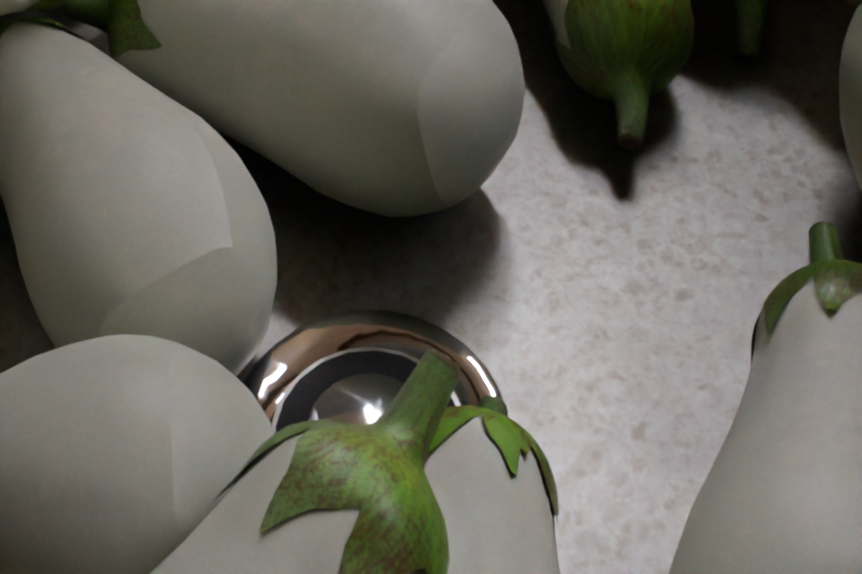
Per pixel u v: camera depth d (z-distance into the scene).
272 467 0.301
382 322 0.458
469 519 0.348
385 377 0.443
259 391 0.441
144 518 0.319
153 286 0.384
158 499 0.320
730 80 0.531
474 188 0.457
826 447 0.346
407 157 0.434
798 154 0.509
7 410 0.335
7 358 0.449
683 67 0.535
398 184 0.441
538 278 0.472
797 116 0.521
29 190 0.411
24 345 0.452
